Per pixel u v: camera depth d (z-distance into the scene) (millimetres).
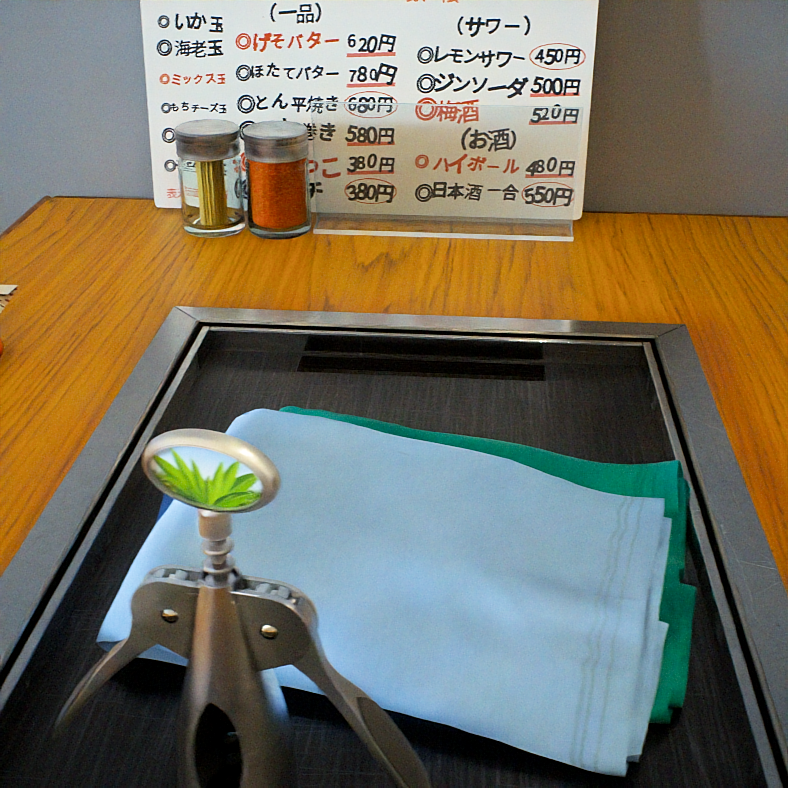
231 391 676
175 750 418
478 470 541
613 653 443
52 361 681
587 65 859
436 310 752
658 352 688
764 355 691
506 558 488
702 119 904
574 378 692
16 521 528
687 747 420
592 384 685
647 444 621
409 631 447
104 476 558
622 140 917
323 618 456
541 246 862
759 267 824
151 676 454
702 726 430
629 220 917
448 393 674
